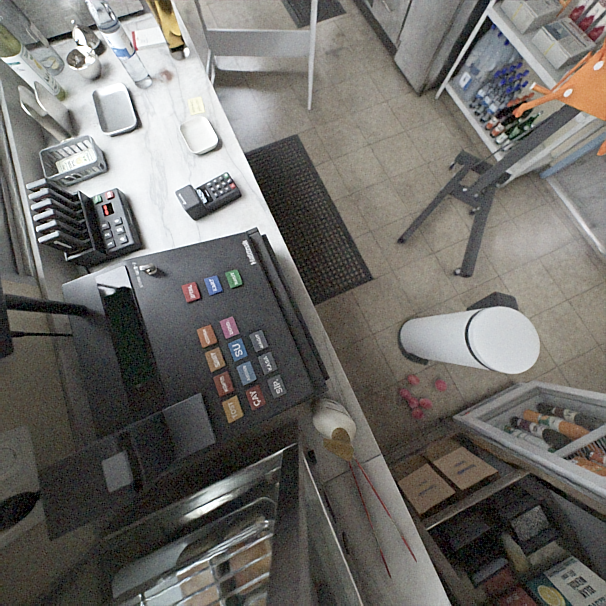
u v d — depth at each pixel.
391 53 1.839
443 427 1.292
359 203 1.581
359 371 1.354
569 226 1.545
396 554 0.409
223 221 0.542
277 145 1.672
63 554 0.310
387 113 1.737
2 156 0.478
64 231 0.437
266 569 0.283
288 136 1.694
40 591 0.277
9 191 0.461
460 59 1.509
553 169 1.541
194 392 0.303
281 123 1.718
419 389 1.333
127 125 0.594
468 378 1.345
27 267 0.428
